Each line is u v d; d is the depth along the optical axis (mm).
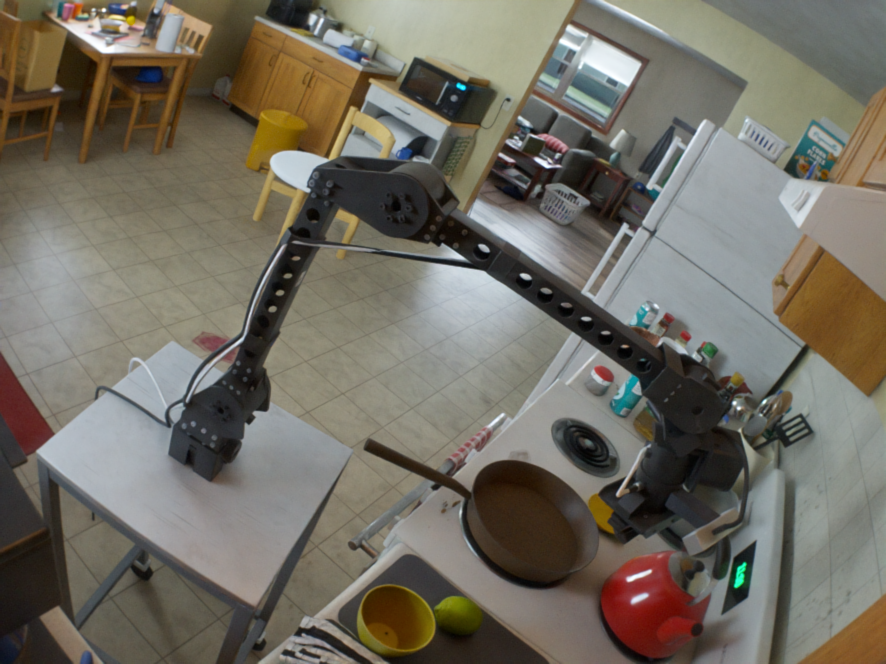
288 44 4279
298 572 1775
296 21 4431
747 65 3205
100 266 2476
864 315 1118
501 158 6543
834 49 2263
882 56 1817
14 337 1896
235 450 871
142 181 3247
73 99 3748
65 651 512
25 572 316
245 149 4277
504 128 4155
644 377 653
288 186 3345
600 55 7230
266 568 793
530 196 6584
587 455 1297
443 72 3788
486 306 3869
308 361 2653
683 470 684
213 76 4861
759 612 849
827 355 1186
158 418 904
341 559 1893
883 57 1818
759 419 1286
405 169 618
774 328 1965
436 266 4023
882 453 923
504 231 5214
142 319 2351
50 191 2729
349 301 3202
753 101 3261
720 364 2103
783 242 1873
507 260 634
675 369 630
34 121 3243
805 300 1186
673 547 1171
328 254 3514
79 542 1458
